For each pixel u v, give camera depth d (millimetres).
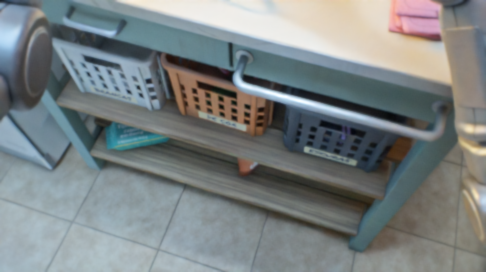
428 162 844
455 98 567
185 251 1382
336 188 1345
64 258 1369
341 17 678
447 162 1545
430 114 733
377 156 976
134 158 1388
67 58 1042
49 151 1441
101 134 1430
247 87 714
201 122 1121
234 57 767
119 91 1114
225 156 1395
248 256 1375
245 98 971
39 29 433
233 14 679
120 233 1408
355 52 645
